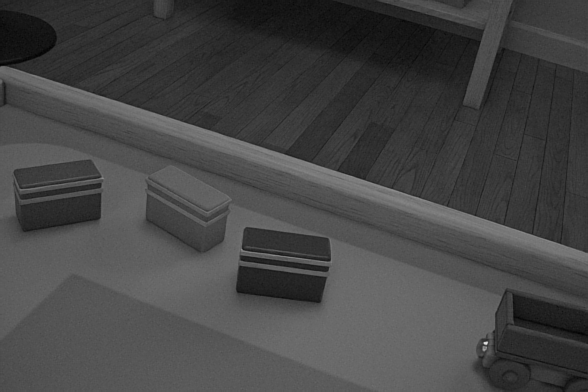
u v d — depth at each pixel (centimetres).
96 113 51.6
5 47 168.5
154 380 34.0
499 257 45.7
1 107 53.7
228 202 42.4
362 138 161.3
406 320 40.5
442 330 40.2
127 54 180.5
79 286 38.6
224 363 35.6
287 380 35.3
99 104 51.7
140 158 50.6
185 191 42.1
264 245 38.9
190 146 50.1
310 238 40.1
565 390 36.2
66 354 34.4
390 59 205.6
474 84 182.4
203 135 50.2
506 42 230.9
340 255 44.7
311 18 225.1
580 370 35.0
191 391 33.8
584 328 37.3
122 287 39.1
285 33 210.1
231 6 223.3
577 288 44.7
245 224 45.9
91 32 189.3
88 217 43.3
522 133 177.6
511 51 230.3
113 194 46.4
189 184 42.8
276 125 160.1
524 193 151.9
